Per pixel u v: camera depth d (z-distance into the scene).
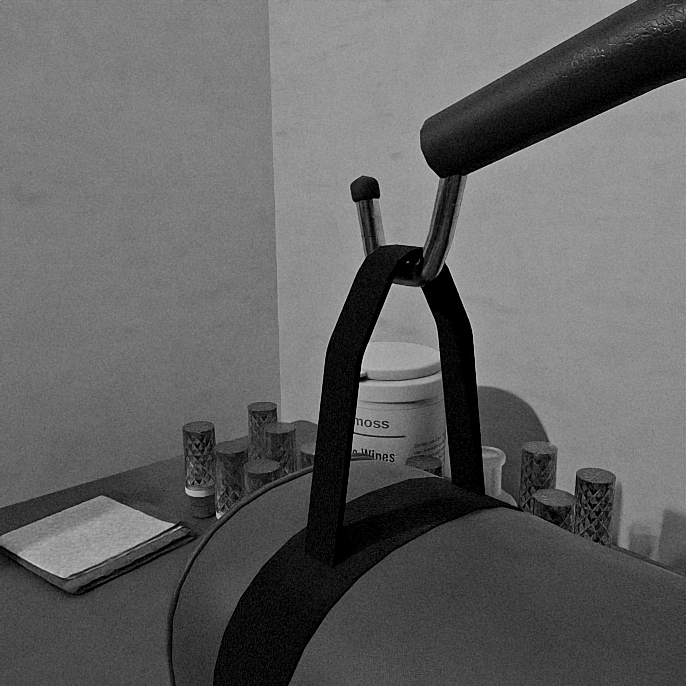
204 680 0.376
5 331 0.869
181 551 0.685
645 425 0.703
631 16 0.250
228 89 1.007
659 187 0.656
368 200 0.376
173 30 0.941
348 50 0.921
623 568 0.347
